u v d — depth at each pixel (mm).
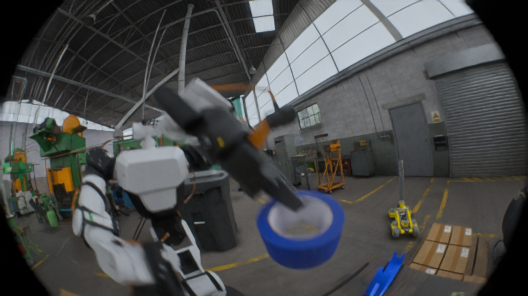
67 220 1736
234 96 13807
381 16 1990
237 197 4282
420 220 1168
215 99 236
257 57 9031
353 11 2674
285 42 6524
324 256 147
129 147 2992
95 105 8532
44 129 1147
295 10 4874
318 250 134
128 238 1734
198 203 1522
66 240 905
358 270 290
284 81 7626
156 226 464
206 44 6924
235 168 196
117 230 254
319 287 811
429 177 2316
